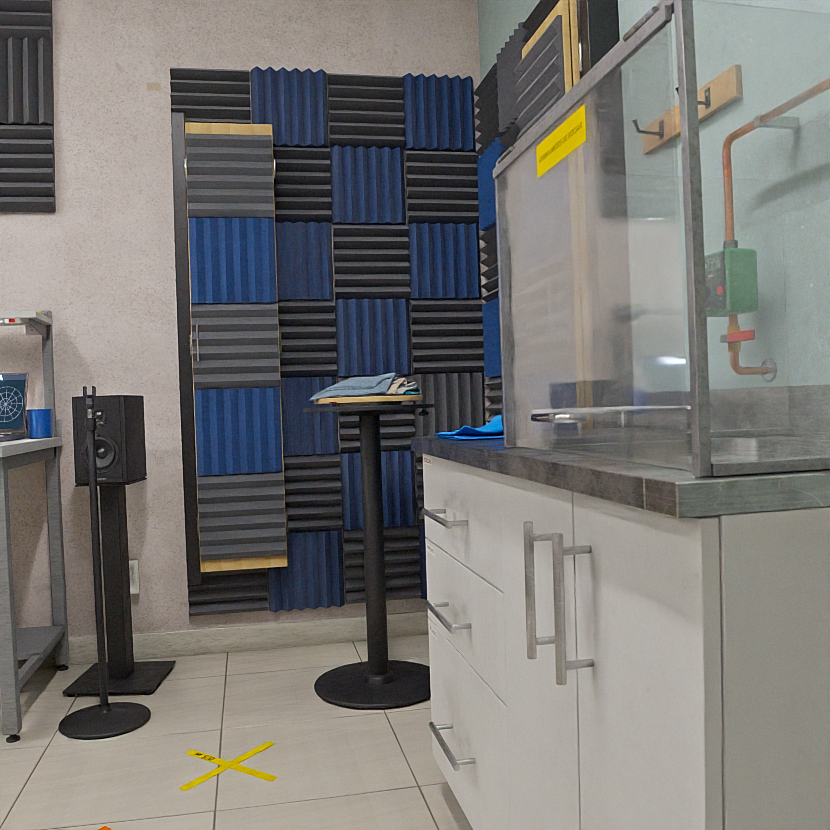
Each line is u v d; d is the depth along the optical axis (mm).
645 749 766
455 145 2978
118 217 2764
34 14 2662
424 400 2959
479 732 1360
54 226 2722
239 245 2698
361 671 2532
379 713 2236
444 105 2957
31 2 2659
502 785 1239
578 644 922
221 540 2695
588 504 882
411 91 2922
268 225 2718
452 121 2985
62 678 2595
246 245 2716
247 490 2718
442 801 1718
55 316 2725
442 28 2990
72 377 2738
